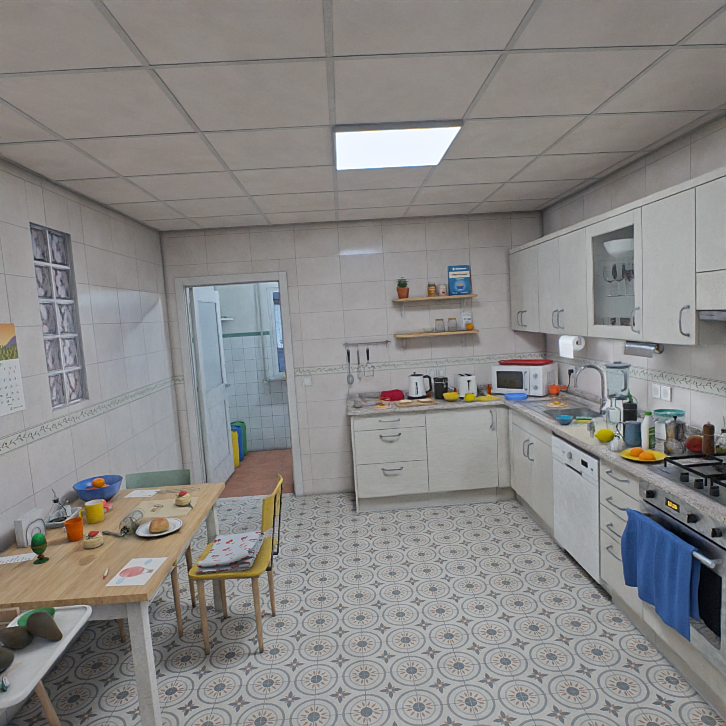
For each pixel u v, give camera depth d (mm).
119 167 2631
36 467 2489
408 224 4571
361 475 4187
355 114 2142
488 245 4624
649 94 2103
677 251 2318
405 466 4198
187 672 2419
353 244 4566
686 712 1990
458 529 3828
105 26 1395
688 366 2776
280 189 3303
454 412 4172
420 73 1805
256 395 6462
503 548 3479
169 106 1942
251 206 3737
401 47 1617
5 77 1624
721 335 2244
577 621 2623
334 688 2259
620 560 2468
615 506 2473
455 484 4234
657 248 2464
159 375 4247
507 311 4693
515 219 4612
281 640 2625
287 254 4547
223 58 1614
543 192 3871
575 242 3318
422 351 4692
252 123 2166
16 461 2341
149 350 4063
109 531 2301
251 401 6467
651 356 2807
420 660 2408
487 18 1480
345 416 4718
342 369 4673
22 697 1269
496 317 4694
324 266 4573
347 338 4647
